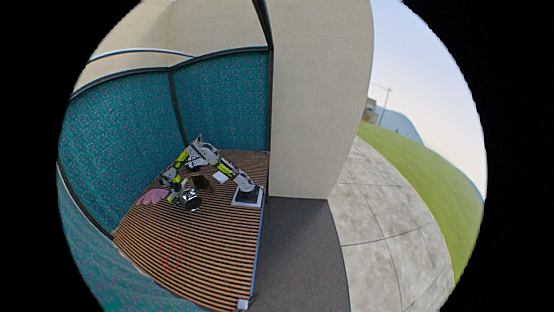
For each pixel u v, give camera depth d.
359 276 0.874
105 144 0.307
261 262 1.103
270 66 0.735
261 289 0.873
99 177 0.274
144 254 0.351
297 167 1.497
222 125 1.109
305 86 0.918
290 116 1.114
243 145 1.247
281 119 1.141
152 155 0.788
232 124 1.103
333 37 0.573
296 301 0.772
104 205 0.301
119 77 0.228
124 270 0.142
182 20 0.388
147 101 0.598
